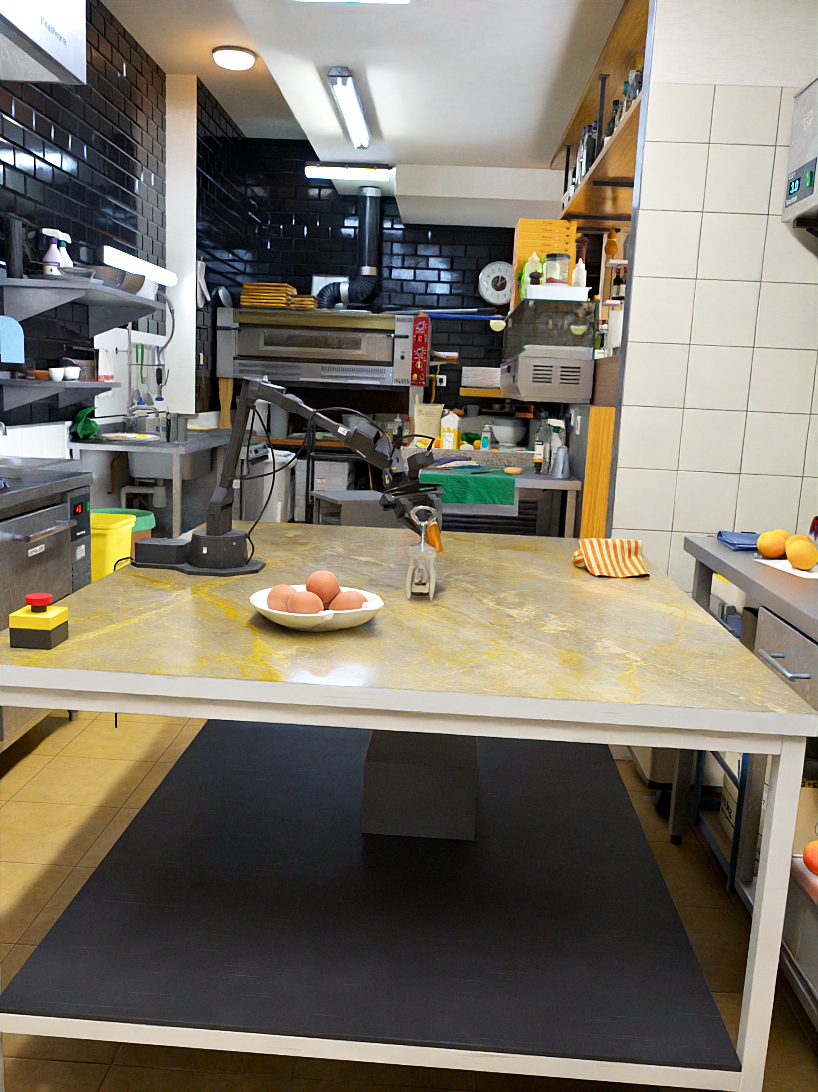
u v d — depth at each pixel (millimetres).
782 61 2813
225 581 2020
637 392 3003
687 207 2898
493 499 4181
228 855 2008
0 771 2905
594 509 4150
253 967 1631
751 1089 1451
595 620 1825
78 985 1562
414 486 2014
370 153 6152
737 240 2909
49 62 2236
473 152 6002
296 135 7363
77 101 4639
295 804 2264
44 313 4388
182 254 6187
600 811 2302
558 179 6370
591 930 1791
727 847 2358
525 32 3949
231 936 1718
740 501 3049
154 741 3197
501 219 7190
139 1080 1663
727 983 2017
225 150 6838
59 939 1685
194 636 1584
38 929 2097
